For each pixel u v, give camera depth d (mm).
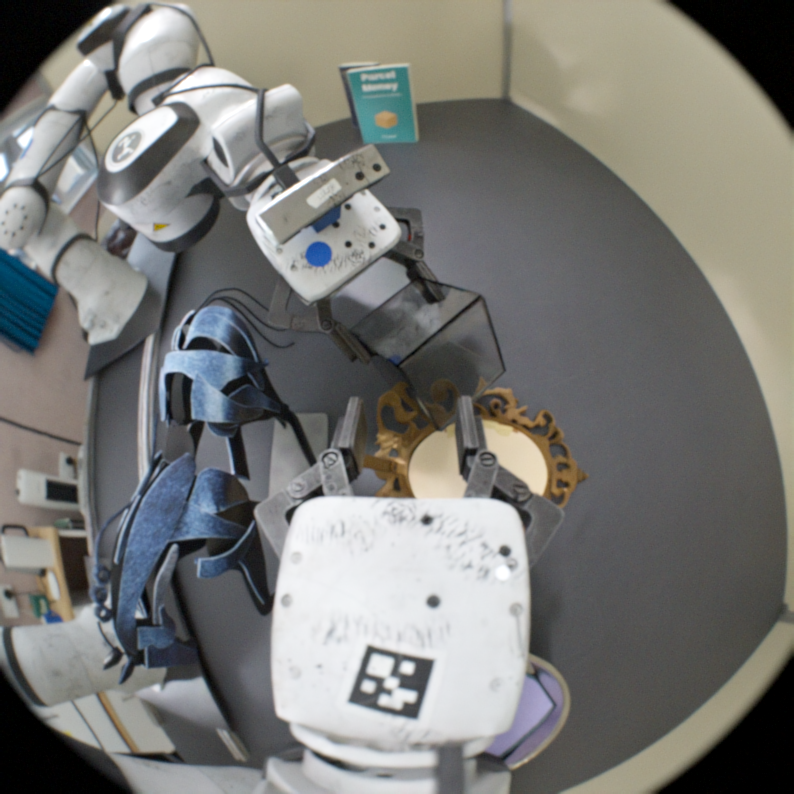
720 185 189
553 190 417
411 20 341
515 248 379
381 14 316
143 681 172
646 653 174
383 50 433
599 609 218
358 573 93
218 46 282
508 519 107
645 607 202
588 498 265
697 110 130
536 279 357
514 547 97
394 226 216
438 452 297
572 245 370
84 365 1172
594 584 231
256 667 242
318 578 93
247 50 331
